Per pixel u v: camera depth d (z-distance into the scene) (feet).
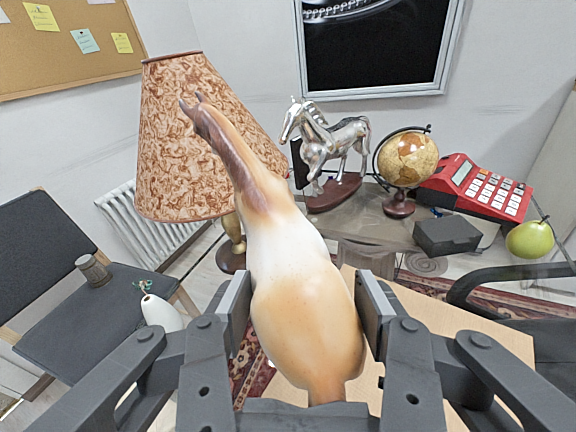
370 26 4.260
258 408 0.192
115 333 2.809
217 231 6.774
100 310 3.141
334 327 0.331
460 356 0.237
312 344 0.325
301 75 5.158
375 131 5.287
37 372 3.860
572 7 3.275
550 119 4.011
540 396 0.186
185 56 1.239
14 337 2.923
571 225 3.282
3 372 3.461
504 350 0.227
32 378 3.772
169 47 5.119
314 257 0.383
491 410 0.235
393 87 4.608
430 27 3.949
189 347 0.247
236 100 1.449
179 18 5.234
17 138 3.293
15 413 3.726
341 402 0.194
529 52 3.675
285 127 2.008
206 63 1.326
